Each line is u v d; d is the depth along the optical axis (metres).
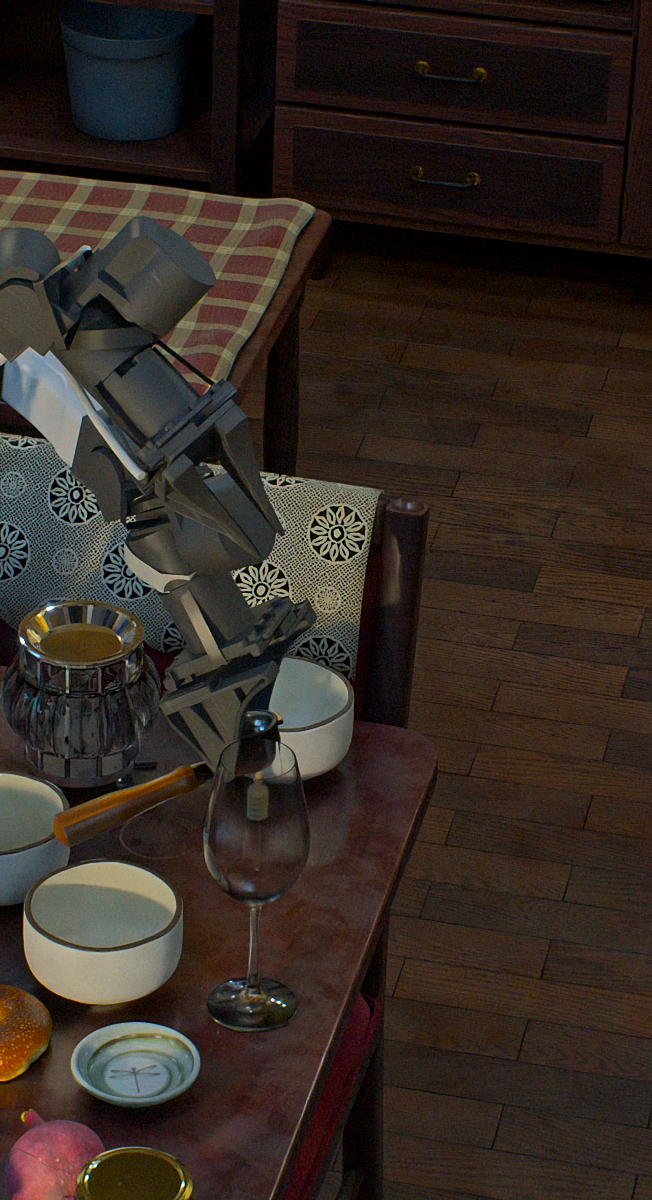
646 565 4.647
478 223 5.215
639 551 4.680
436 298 5.340
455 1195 3.521
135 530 2.703
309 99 5.178
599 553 4.671
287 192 5.259
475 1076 3.689
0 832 2.880
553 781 4.186
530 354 5.184
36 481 3.145
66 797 2.964
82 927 2.770
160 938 2.673
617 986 3.835
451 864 4.027
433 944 3.891
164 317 2.446
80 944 2.758
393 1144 3.587
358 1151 3.359
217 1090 2.628
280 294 4.024
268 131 5.663
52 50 5.714
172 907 2.729
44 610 2.955
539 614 4.526
